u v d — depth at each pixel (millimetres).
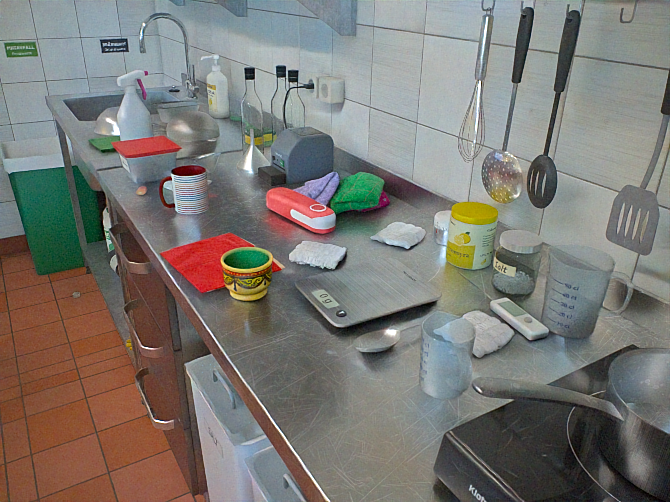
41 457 1827
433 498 626
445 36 1213
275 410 748
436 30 1230
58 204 2797
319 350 868
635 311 946
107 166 1656
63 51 2870
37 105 2904
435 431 718
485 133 1172
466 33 1157
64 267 2944
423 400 770
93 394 2102
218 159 1736
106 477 1760
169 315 1295
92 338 2419
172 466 1804
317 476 651
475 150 1207
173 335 1321
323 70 1671
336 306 949
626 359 623
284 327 922
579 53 950
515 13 1043
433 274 1095
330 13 1451
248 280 960
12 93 2827
